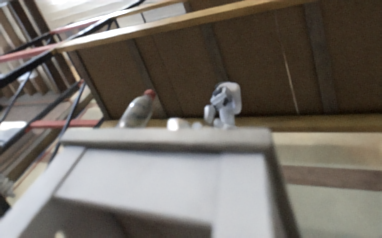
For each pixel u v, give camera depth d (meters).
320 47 1.262
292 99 1.456
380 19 1.139
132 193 0.355
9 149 2.407
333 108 1.371
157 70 1.722
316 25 1.226
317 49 1.272
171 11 4.335
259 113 1.576
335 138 1.587
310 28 1.242
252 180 0.310
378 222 1.108
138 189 0.358
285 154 1.592
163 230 0.524
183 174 0.358
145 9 2.443
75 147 0.501
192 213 0.299
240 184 0.310
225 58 1.499
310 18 1.223
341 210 1.198
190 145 0.390
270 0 1.169
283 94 1.463
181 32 1.531
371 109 1.321
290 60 1.365
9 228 0.359
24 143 2.556
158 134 0.432
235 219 0.273
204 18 1.314
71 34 3.073
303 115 1.475
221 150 0.372
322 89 1.349
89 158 0.461
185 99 1.741
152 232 0.544
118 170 0.407
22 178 2.215
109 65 1.863
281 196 0.368
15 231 0.351
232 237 0.257
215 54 1.489
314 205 1.256
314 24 1.227
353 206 1.198
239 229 0.262
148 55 1.695
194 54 1.564
